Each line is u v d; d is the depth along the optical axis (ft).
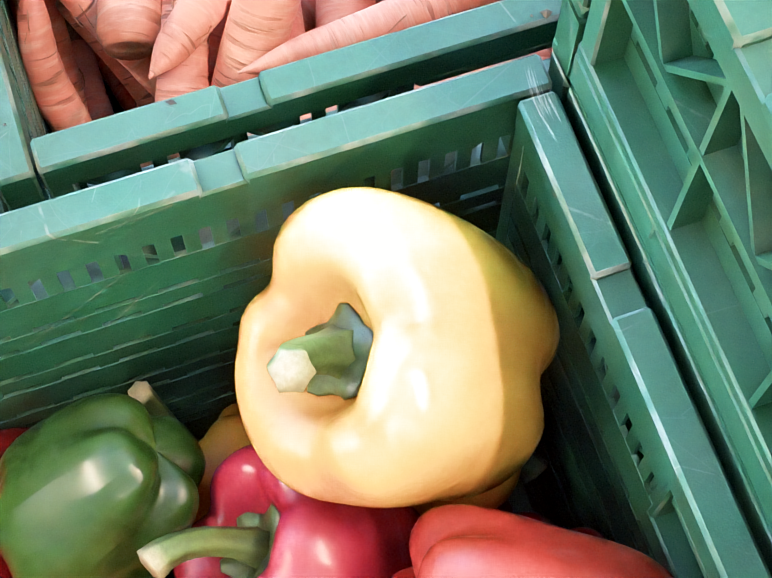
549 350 1.598
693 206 1.363
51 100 2.018
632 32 1.431
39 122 1.961
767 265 1.204
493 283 1.498
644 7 1.318
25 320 1.653
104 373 1.870
